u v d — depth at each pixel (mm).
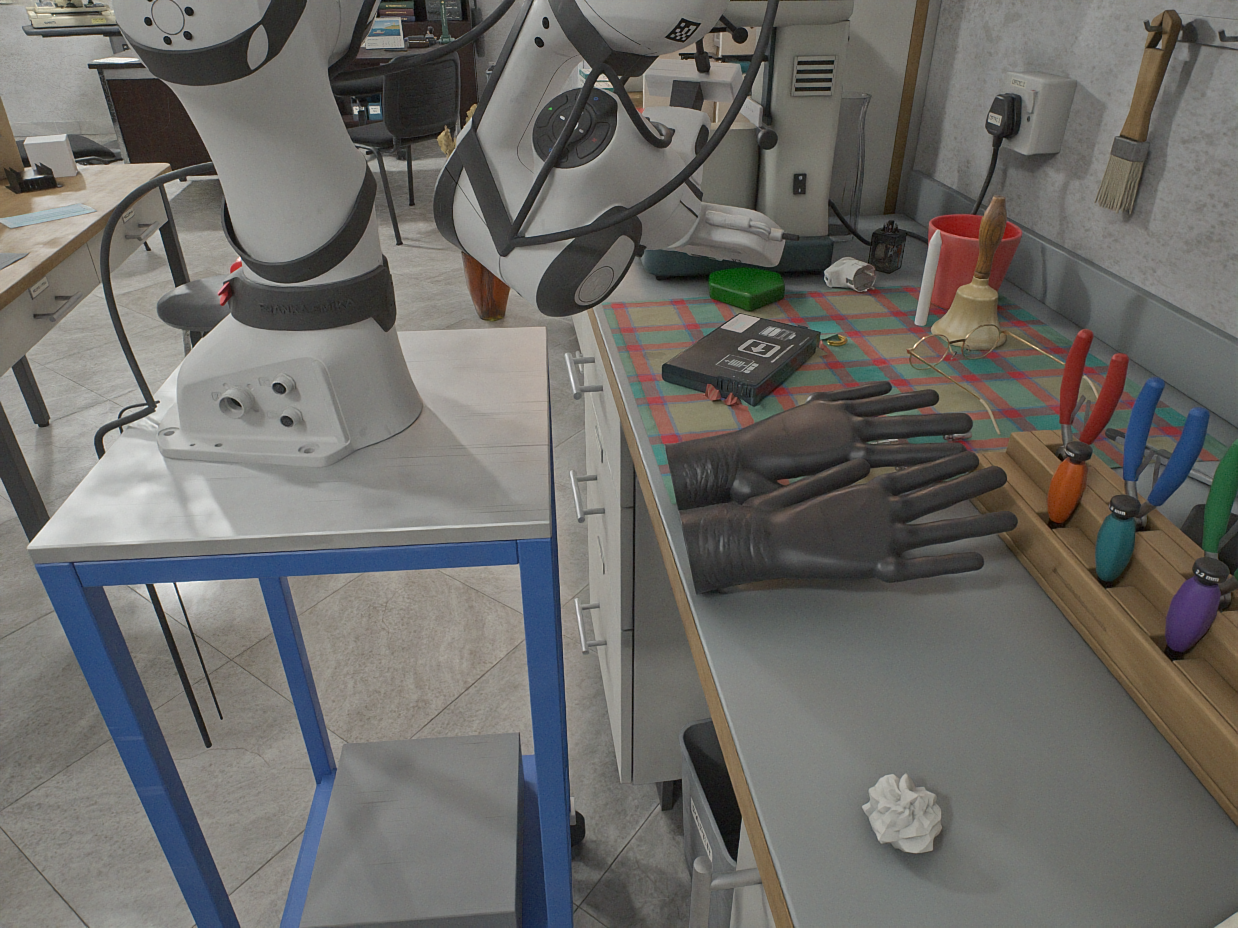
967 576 626
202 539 624
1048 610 594
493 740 1196
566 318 3354
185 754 1572
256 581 1992
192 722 1636
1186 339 862
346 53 625
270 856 1397
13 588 1973
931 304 1082
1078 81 1014
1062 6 1031
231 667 1758
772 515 593
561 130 655
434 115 4053
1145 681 511
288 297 668
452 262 3931
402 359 765
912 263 1220
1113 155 924
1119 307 952
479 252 738
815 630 577
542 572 664
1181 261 882
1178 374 876
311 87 585
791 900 416
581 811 1468
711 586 583
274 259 657
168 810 769
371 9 602
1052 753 490
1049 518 620
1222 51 814
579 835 1392
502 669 1752
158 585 1980
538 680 723
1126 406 848
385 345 731
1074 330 1013
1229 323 830
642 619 1232
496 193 701
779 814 457
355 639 1828
